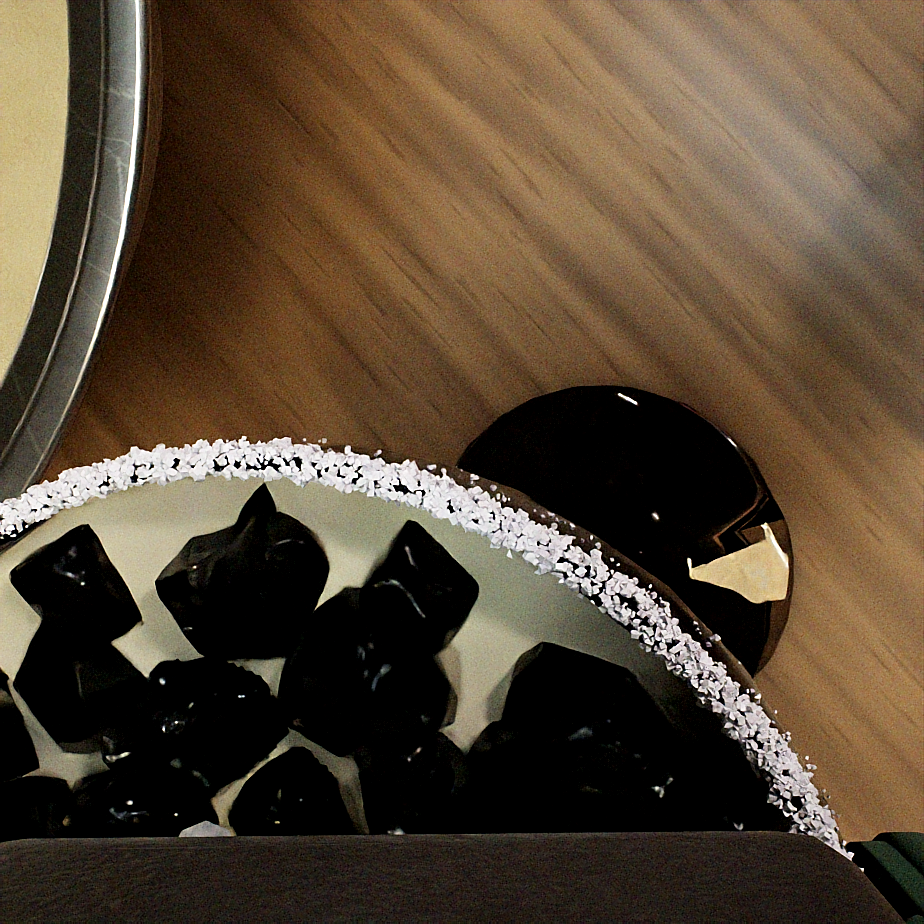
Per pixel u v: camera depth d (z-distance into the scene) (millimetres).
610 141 266
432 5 272
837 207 256
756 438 268
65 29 248
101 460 315
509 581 115
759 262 262
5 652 133
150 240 301
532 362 279
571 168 270
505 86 271
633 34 261
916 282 254
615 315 272
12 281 262
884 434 261
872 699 271
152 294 303
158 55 235
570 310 275
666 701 113
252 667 124
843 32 250
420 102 277
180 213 298
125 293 305
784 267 261
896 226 253
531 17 267
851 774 275
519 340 279
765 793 112
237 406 302
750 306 264
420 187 280
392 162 281
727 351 267
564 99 268
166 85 293
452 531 116
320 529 119
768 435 267
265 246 293
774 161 258
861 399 261
